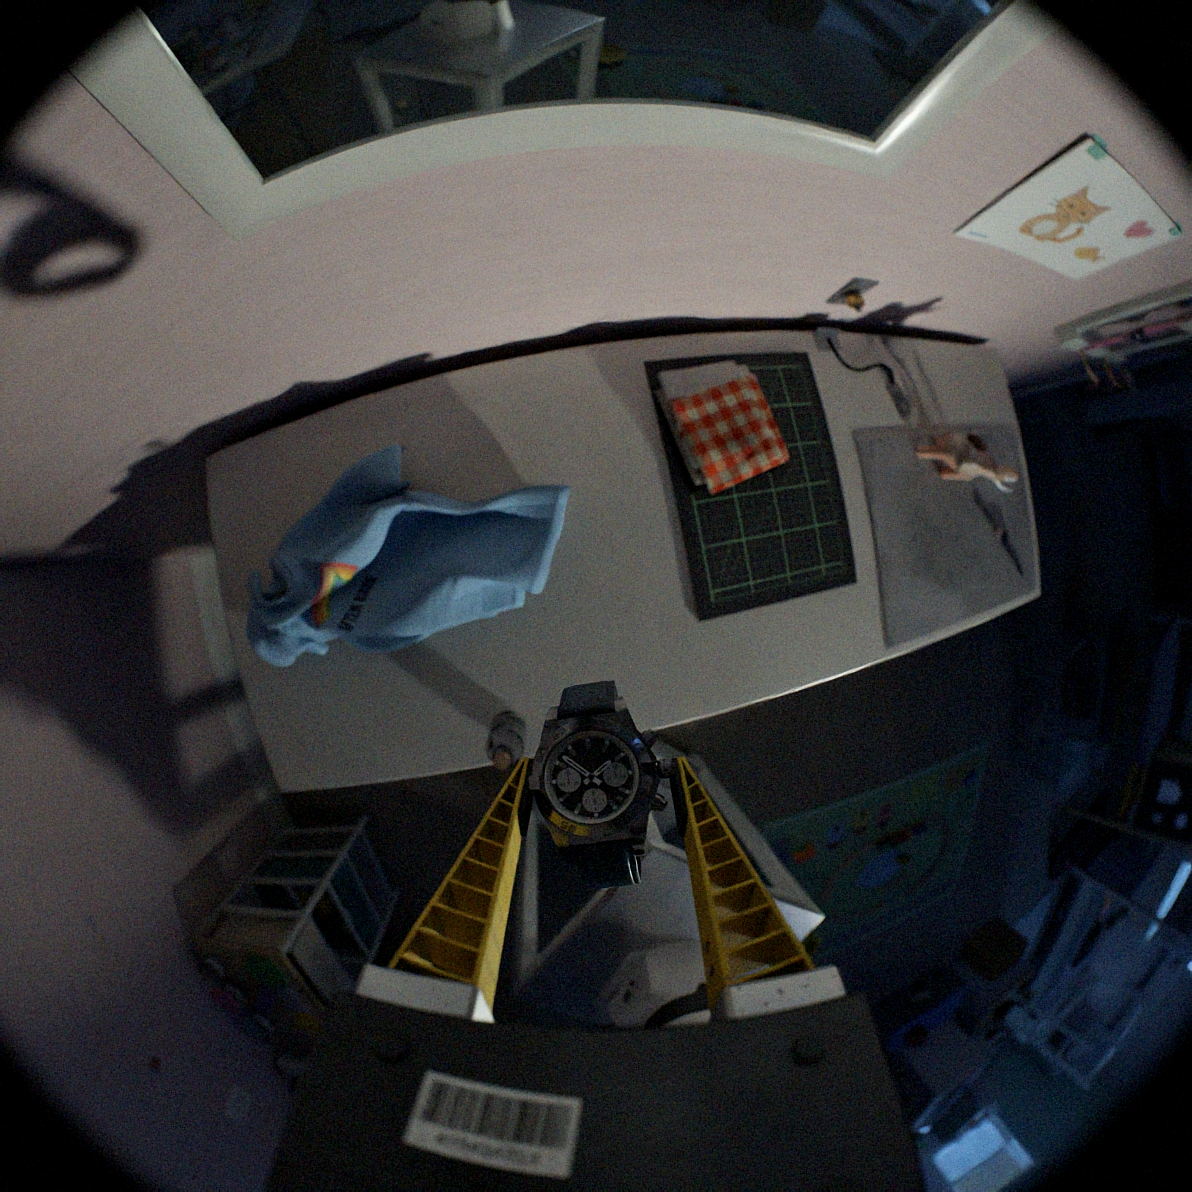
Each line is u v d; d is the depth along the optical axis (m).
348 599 0.472
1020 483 0.570
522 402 0.501
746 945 0.093
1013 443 0.563
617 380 0.507
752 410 0.504
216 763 1.052
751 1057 0.050
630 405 0.511
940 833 1.569
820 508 0.538
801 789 1.470
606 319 0.482
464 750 0.528
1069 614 1.571
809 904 0.659
